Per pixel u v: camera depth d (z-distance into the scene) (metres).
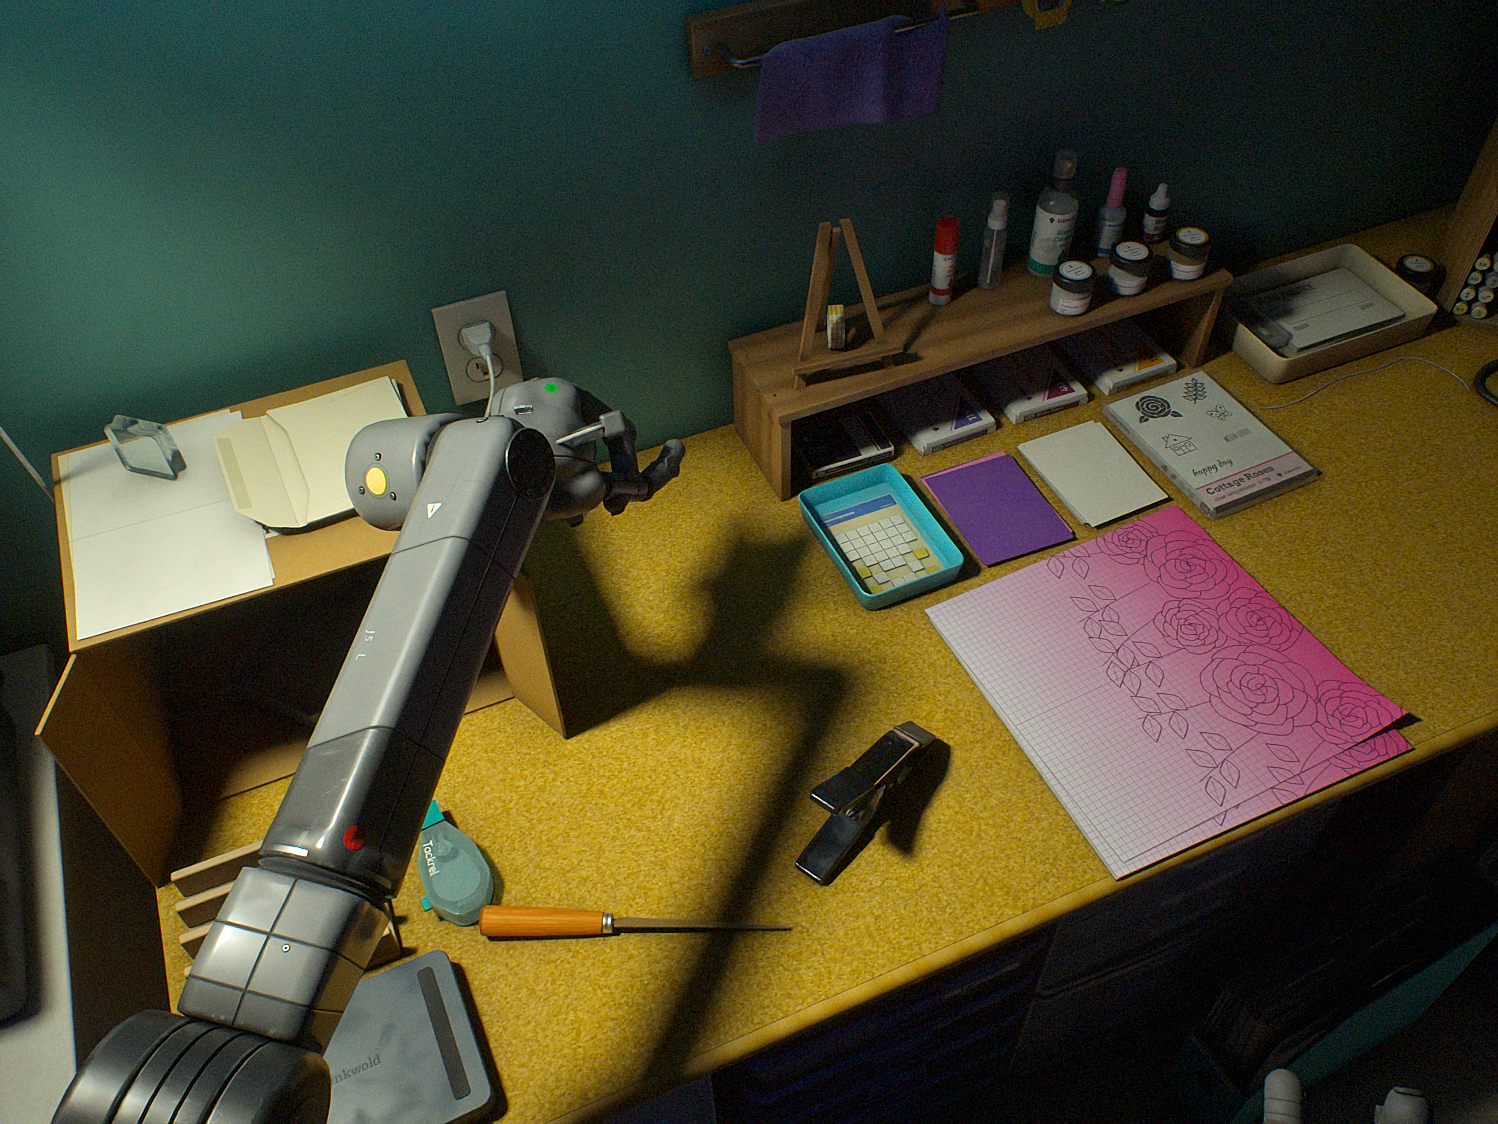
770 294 1.313
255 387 1.146
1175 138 1.393
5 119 0.914
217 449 1.032
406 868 0.732
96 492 1.033
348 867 0.693
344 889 0.691
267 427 1.069
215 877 1.032
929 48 1.109
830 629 1.218
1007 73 1.240
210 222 1.025
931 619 1.219
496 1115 0.925
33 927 1.032
